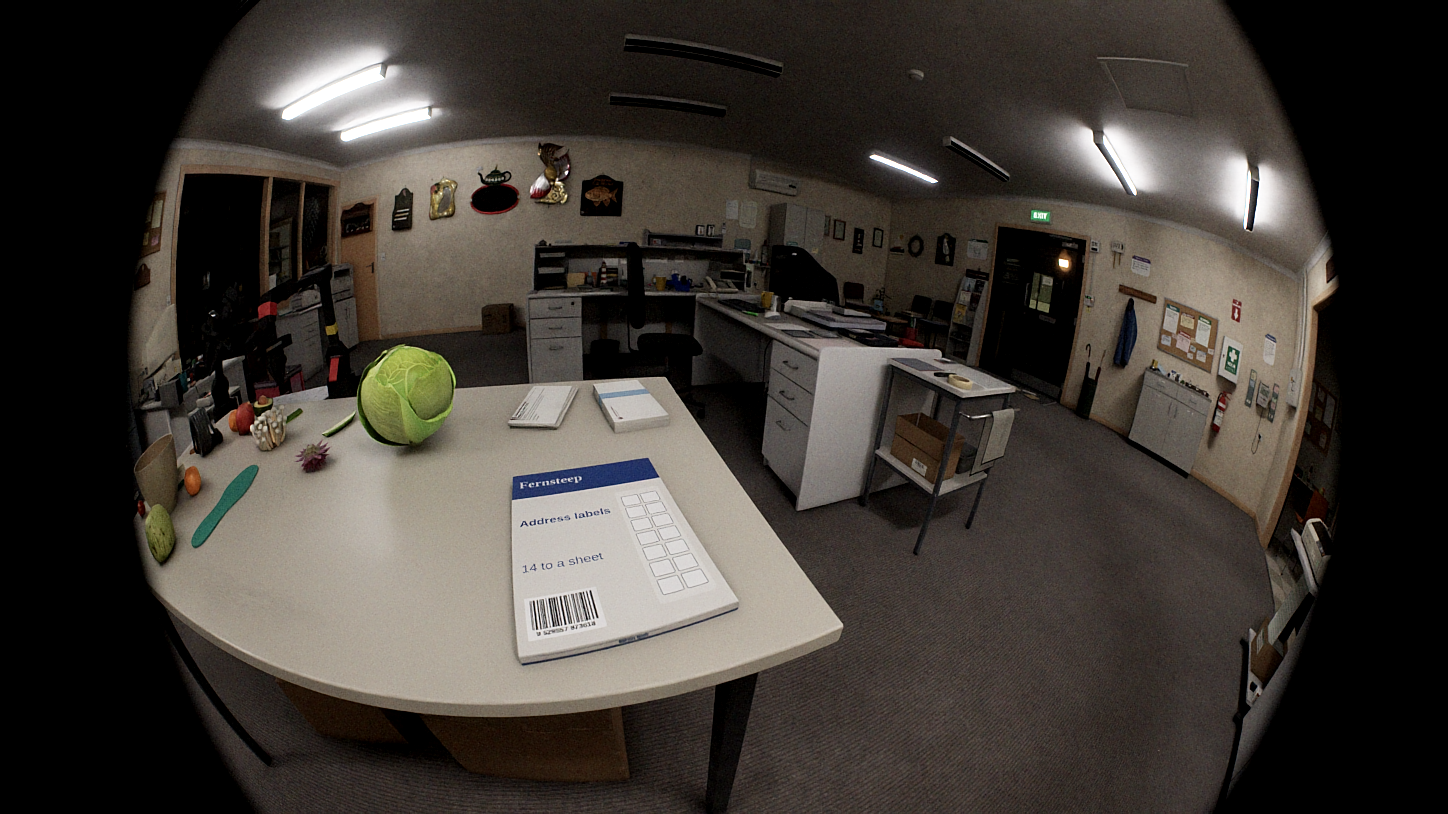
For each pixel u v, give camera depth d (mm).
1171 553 1221
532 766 562
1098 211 3194
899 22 1603
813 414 1666
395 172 3577
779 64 2494
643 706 873
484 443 603
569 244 2902
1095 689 721
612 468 567
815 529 1707
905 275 6936
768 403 2076
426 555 342
